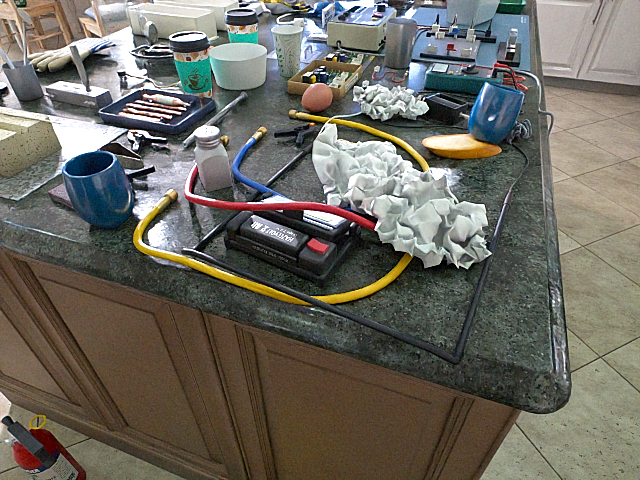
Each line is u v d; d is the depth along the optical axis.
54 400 1.207
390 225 0.578
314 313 0.507
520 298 0.519
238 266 0.563
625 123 2.982
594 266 1.872
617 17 3.047
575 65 3.317
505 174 0.740
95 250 0.595
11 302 0.864
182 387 0.826
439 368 0.461
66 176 0.562
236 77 1.011
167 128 0.848
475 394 0.455
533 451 1.264
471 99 0.995
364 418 0.647
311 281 0.541
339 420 0.680
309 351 0.603
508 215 0.648
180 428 0.975
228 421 0.840
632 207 2.212
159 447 1.140
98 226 0.612
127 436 1.177
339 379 0.604
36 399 1.264
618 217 2.145
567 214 2.165
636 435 1.300
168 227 0.626
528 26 1.488
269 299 0.523
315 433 0.741
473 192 0.697
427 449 0.655
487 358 0.455
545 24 3.221
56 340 0.913
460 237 0.554
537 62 1.228
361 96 0.922
